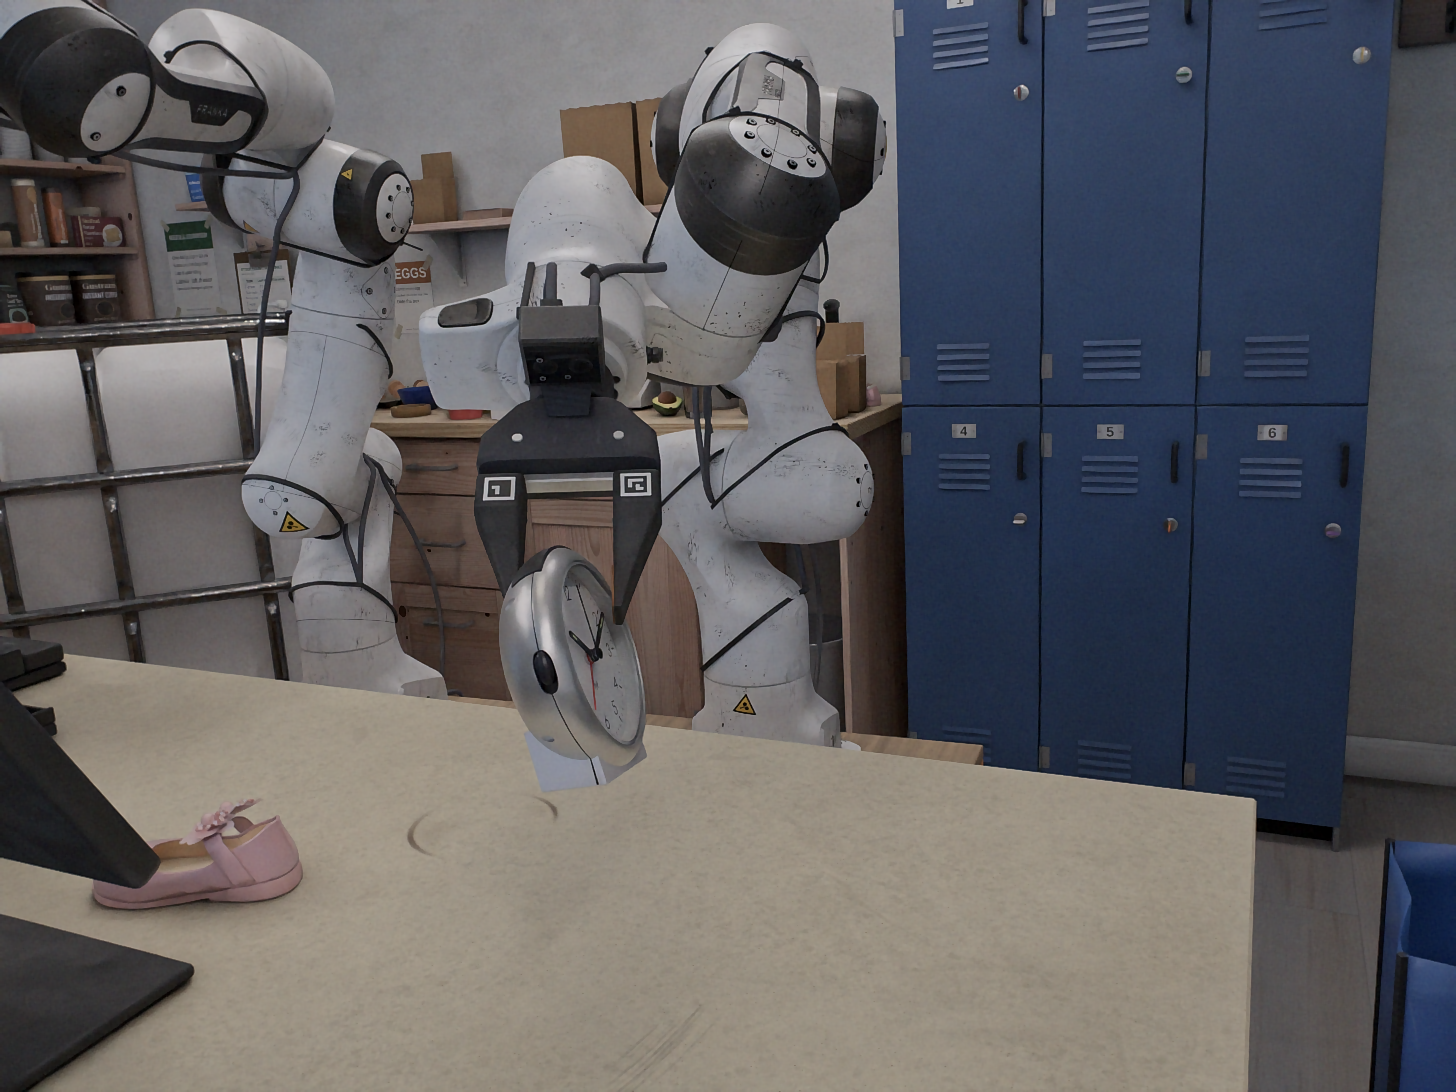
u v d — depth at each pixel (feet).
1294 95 7.026
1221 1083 1.721
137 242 12.949
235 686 3.724
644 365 2.286
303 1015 2.002
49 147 2.666
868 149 3.482
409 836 2.633
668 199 2.397
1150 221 7.499
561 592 1.756
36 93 2.542
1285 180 7.143
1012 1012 1.909
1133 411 7.795
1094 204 7.612
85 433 6.226
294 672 6.847
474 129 11.010
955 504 8.430
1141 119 7.391
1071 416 7.965
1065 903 2.221
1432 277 8.174
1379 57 6.813
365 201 3.765
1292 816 7.954
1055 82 7.546
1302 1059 5.948
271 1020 1.993
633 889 2.357
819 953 2.102
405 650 10.363
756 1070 1.803
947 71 7.800
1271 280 7.293
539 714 1.711
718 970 2.067
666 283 2.414
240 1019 2.000
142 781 3.021
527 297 2.200
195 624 6.595
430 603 10.128
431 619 10.122
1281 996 6.455
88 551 6.331
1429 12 7.799
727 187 2.231
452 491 9.766
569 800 2.777
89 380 6.113
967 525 8.428
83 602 6.368
